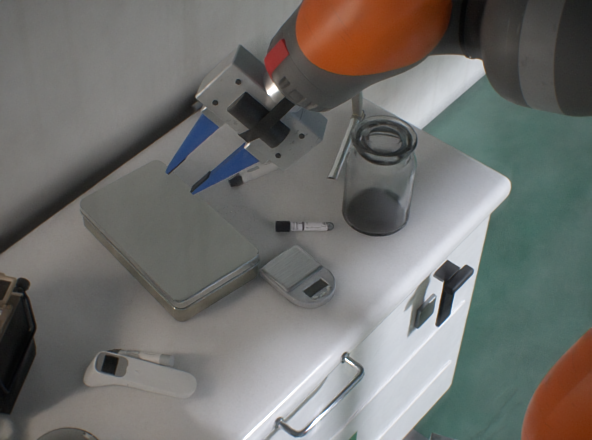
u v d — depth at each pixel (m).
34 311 1.552
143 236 1.587
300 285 1.584
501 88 1.001
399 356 1.781
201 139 1.232
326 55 1.083
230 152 1.785
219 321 1.551
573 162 2.683
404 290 1.612
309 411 1.578
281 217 1.691
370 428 1.853
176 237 1.588
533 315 2.354
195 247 1.576
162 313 1.558
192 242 1.582
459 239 1.691
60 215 1.680
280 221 1.662
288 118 1.180
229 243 1.583
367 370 1.690
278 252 1.642
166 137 1.806
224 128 1.824
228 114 1.189
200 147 1.791
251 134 1.188
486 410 2.185
